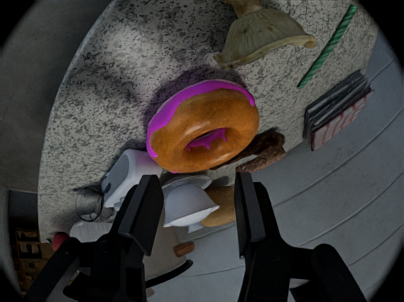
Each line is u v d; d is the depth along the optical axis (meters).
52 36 0.432
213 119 0.098
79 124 0.099
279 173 0.422
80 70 0.067
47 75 0.595
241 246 0.058
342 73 0.150
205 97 0.095
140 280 0.052
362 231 0.241
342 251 0.264
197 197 0.235
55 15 0.345
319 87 0.168
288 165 0.410
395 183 0.194
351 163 0.300
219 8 0.064
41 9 0.259
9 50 0.285
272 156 0.323
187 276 0.530
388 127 0.222
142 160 0.140
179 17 0.064
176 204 0.228
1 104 0.468
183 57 0.089
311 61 0.120
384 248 0.171
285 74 0.130
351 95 0.161
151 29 0.065
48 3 0.260
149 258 0.252
